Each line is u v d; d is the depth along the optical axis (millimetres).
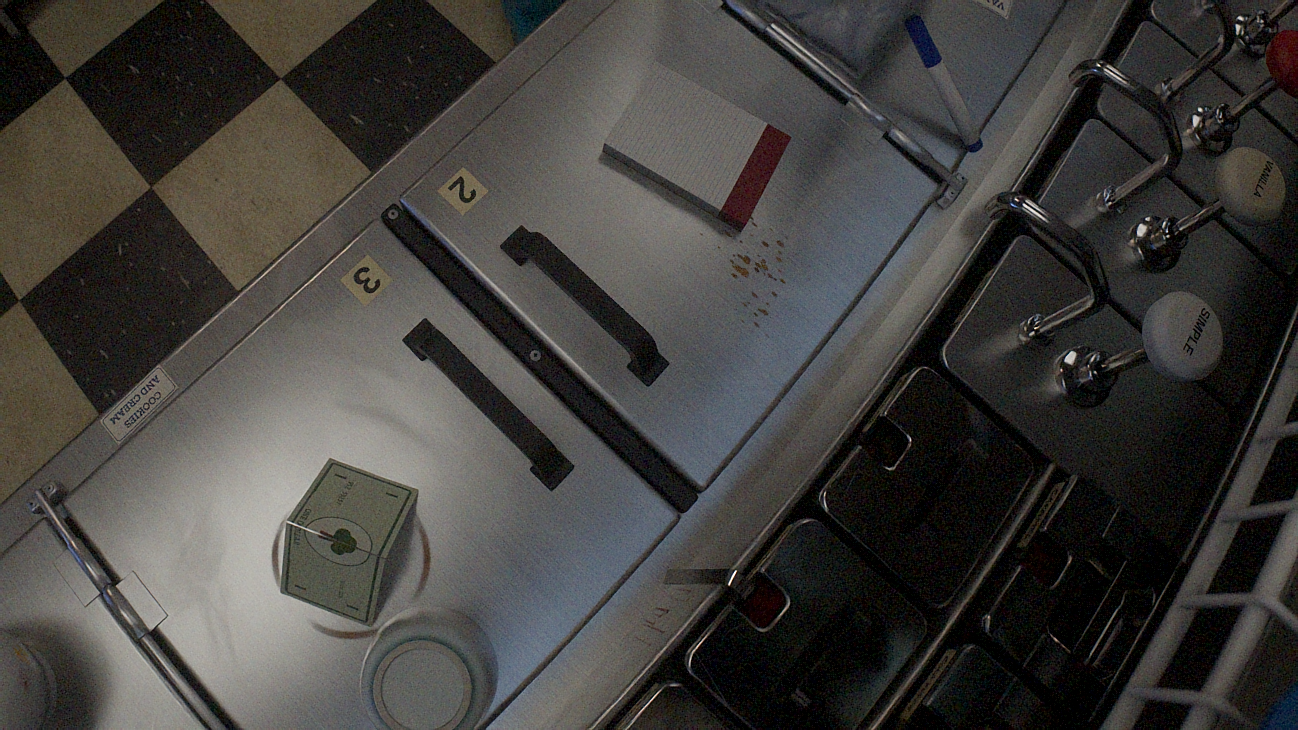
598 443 619
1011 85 760
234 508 591
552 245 652
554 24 800
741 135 715
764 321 660
